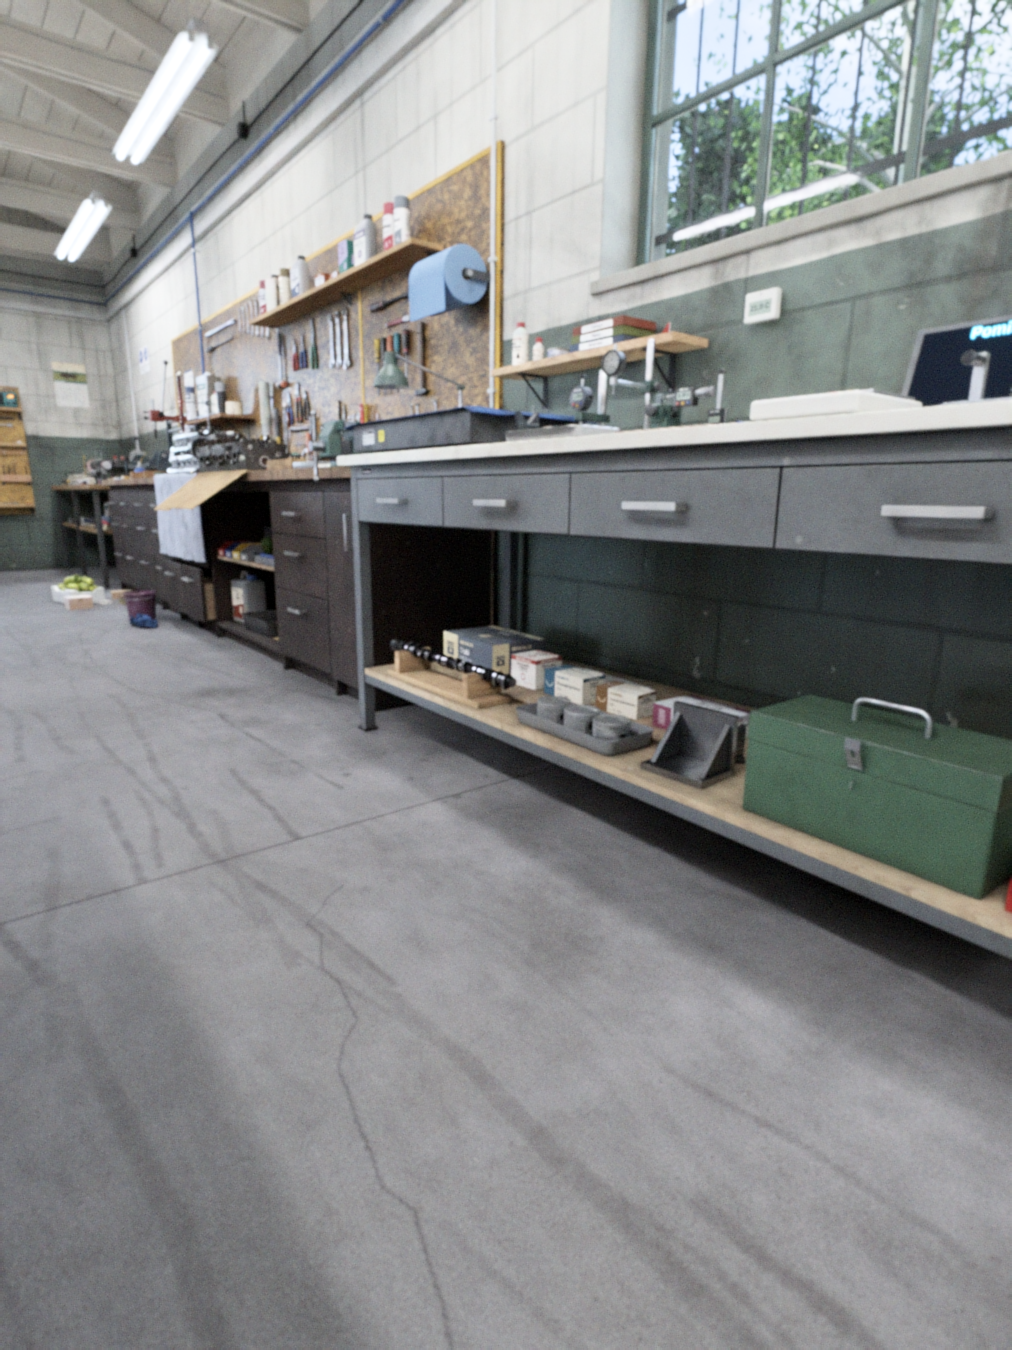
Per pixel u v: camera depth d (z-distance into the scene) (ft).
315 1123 3.053
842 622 6.045
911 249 5.266
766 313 6.052
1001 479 3.038
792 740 4.110
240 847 5.436
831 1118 3.104
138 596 14.769
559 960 4.146
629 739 5.369
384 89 10.200
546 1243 2.571
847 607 5.992
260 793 6.423
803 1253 2.546
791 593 6.370
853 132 6.223
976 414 2.989
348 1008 3.740
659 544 7.447
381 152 10.472
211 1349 2.243
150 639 13.164
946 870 3.547
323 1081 3.273
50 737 7.837
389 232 9.892
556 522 5.217
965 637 5.332
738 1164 2.885
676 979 3.992
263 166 13.317
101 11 13.190
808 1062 3.412
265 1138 2.980
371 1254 2.528
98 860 5.222
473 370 9.363
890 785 3.707
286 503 9.885
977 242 4.944
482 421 5.988
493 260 8.680
